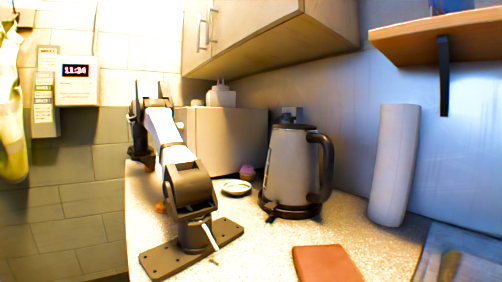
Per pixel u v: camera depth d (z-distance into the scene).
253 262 0.280
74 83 0.673
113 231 0.924
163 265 0.249
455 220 0.304
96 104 0.746
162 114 0.416
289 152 0.419
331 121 0.595
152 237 0.329
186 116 0.596
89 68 0.701
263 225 0.392
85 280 0.828
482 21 0.143
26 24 0.559
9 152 0.513
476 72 0.261
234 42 0.528
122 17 0.826
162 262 0.255
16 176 0.556
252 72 0.902
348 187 0.553
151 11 0.905
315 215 0.423
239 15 0.497
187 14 0.911
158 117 0.402
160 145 0.352
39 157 0.687
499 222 0.225
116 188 0.924
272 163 0.449
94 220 0.862
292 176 0.417
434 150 0.350
